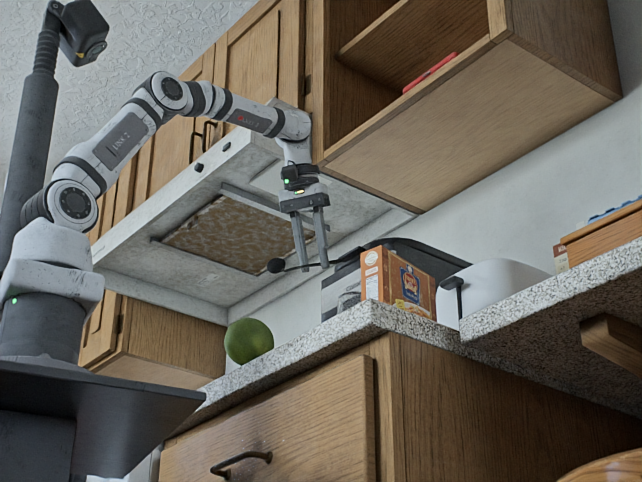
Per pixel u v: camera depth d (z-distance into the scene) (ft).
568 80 6.080
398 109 6.321
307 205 5.805
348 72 7.453
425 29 7.127
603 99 6.241
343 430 4.053
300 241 5.841
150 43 9.509
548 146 6.607
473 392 4.304
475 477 4.107
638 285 3.773
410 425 3.992
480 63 5.941
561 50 5.979
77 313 4.307
